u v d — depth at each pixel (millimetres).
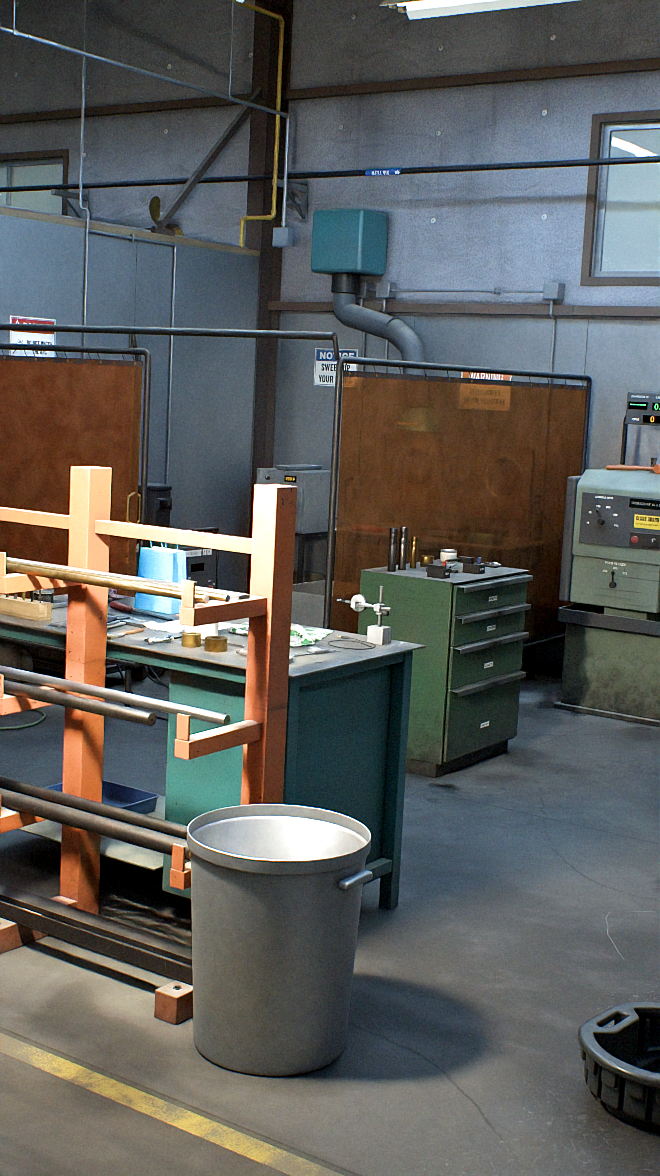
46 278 8226
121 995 4117
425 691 6553
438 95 9203
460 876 5269
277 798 4213
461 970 4416
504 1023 4060
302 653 4540
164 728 7253
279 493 4047
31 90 11191
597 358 8739
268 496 4052
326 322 9822
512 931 4756
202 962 3720
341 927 3688
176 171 10453
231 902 3618
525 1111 3569
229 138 9456
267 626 4092
